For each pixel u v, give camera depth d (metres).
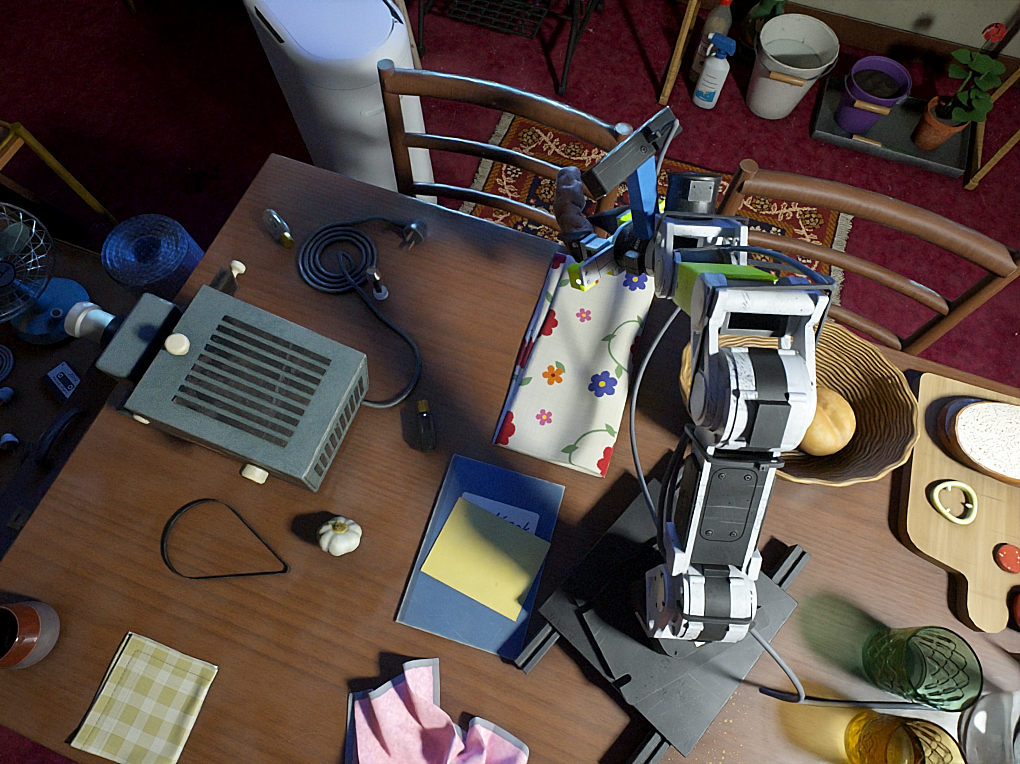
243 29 2.084
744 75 2.006
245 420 0.607
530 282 0.839
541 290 0.835
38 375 1.386
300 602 0.685
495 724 0.640
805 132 1.916
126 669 0.658
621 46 2.054
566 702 0.648
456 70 2.014
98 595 0.688
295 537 0.712
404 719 0.635
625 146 0.604
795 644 0.669
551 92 1.978
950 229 0.736
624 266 0.725
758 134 1.913
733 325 0.464
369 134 1.372
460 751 0.618
